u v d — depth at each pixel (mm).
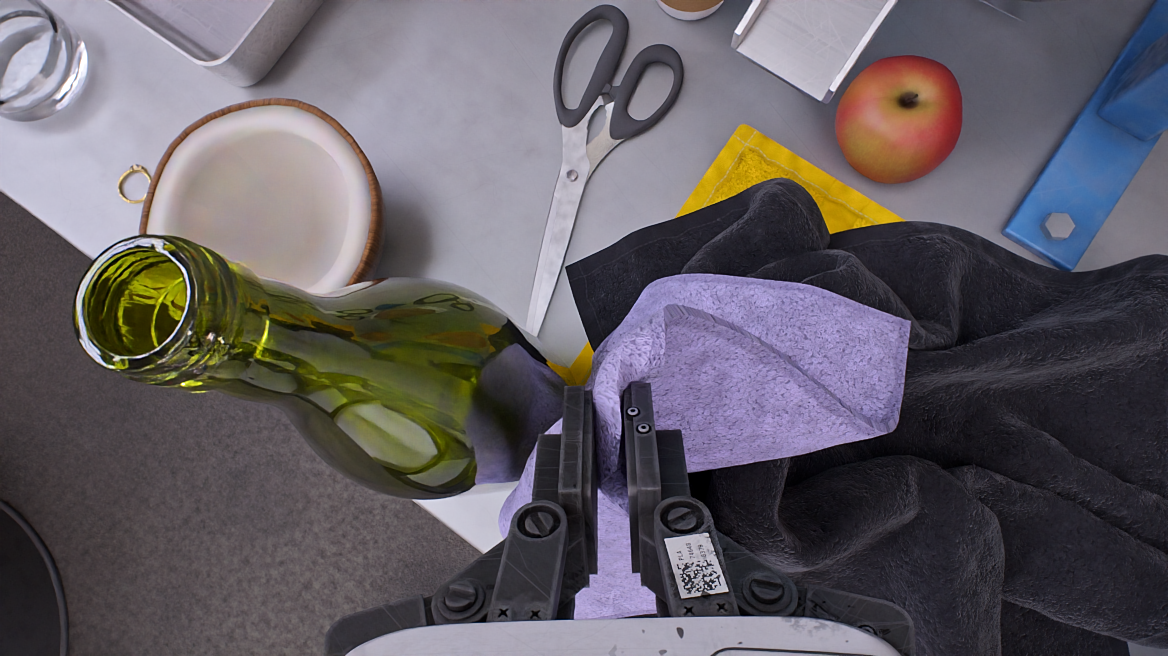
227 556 1030
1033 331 359
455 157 441
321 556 1023
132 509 1048
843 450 382
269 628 1012
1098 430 379
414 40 453
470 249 432
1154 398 366
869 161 388
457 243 433
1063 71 426
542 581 148
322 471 1040
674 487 174
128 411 1070
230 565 1028
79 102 460
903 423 394
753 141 427
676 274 410
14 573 980
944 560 340
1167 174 414
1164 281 359
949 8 436
